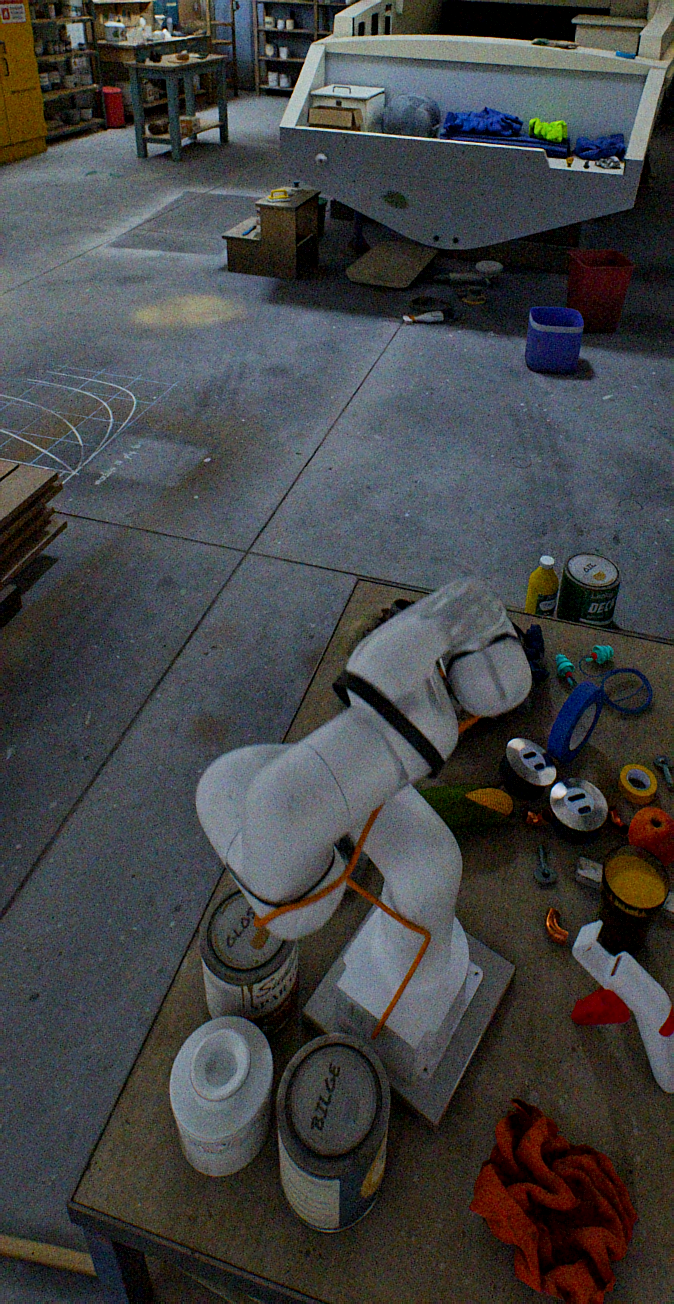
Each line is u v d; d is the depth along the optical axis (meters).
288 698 2.274
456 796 1.132
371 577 2.740
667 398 3.999
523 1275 0.747
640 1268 0.770
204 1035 0.847
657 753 1.281
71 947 1.683
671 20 5.275
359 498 3.139
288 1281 0.752
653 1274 0.767
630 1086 0.895
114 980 1.633
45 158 8.001
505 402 3.889
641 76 4.515
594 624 2.507
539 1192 0.786
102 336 4.359
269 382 3.968
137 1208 0.792
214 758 2.094
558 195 4.214
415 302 4.996
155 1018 0.933
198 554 2.805
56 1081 1.484
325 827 0.632
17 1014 1.574
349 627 1.495
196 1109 0.792
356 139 4.354
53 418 3.575
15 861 1.837
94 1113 1.445
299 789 0.634
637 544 2.959
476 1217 0.796
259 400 3.801
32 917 1.732
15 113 7.724
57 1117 1.438
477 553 2.874
